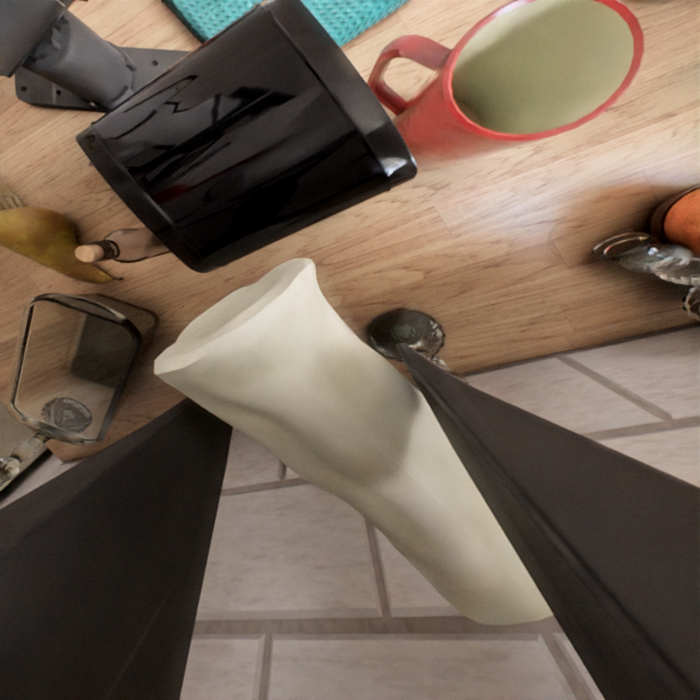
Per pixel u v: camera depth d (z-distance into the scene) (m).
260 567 0.163
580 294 0.212
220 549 0.181
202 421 0.063
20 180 0.264
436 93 0.119
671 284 0.201
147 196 0.086
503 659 0.103
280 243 0.240
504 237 0.210
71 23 0.155
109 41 0.200
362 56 0.194
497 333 0.230
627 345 0.207
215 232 0.088
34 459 0.381
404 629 0.121
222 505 0.212
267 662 0.127
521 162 0.195
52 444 0.363
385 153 0.075
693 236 0.161
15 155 0.258
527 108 0.149
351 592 0.137
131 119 0.083
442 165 0.179
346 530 0.164
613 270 0.204
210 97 0.077
